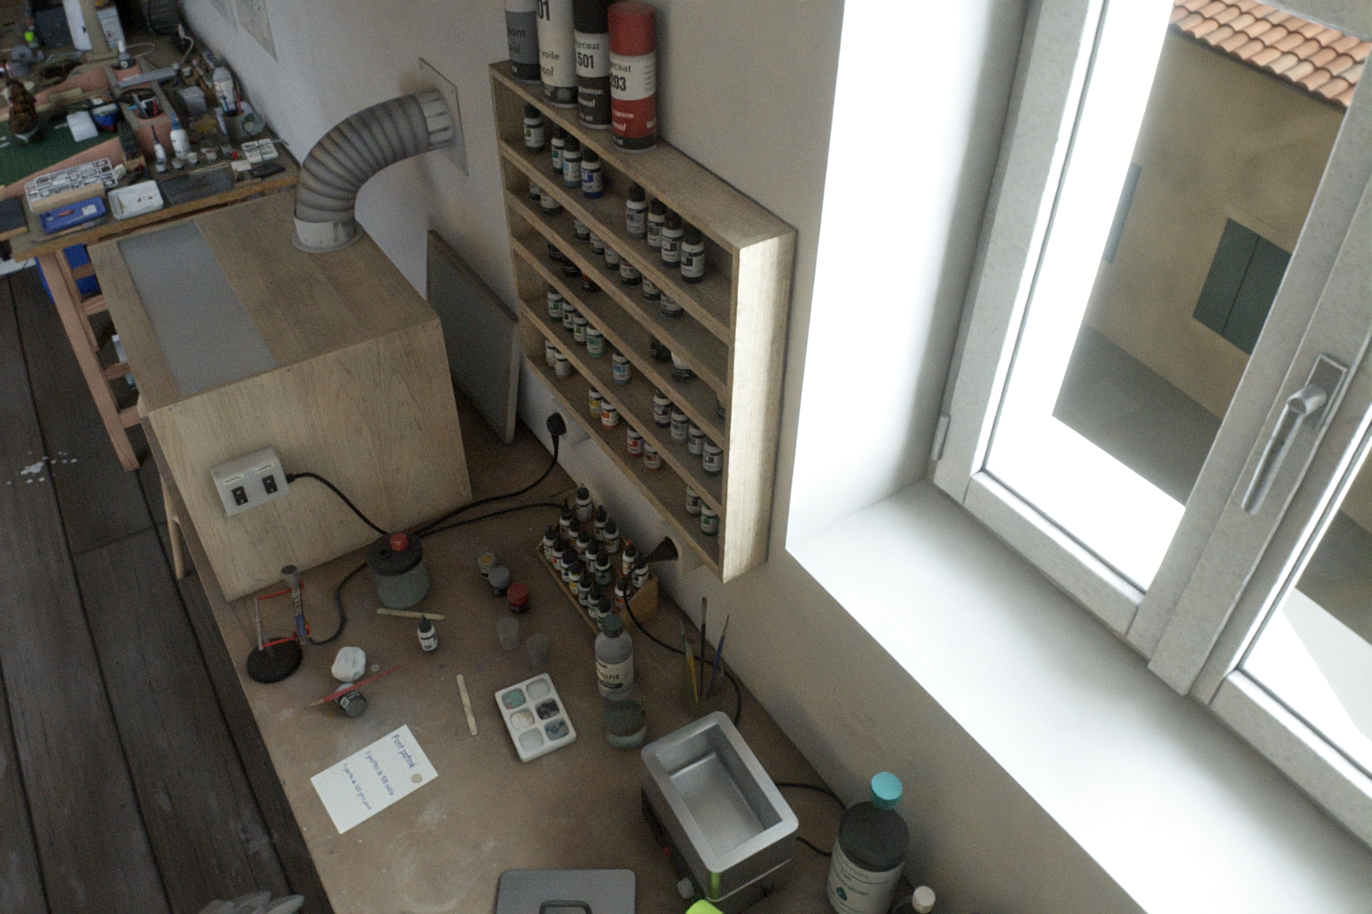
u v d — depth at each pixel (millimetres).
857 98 919
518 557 1744
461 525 1802
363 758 1447
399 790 1410
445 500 1809
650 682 1550
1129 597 1112
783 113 972
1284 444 820
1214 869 964
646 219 1205
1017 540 1231
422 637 1560
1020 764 1055
